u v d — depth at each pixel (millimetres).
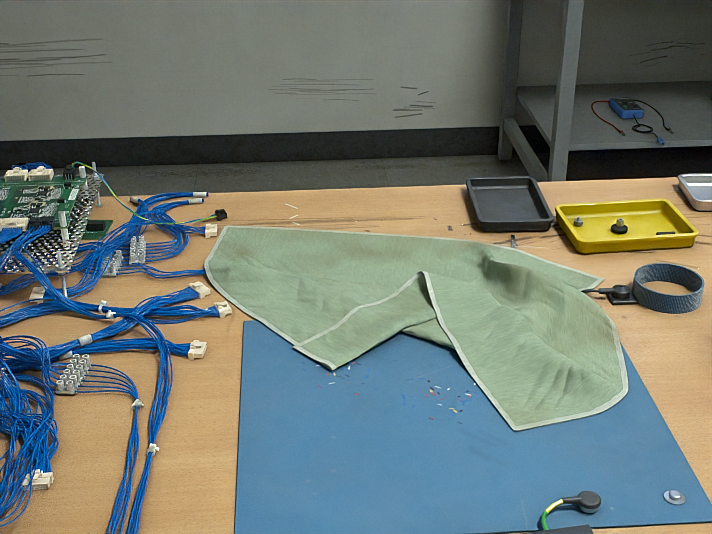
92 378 891
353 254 1089
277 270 1058
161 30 3171
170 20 3158
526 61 3305
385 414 840
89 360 902
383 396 862
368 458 791
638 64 3339
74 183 1139
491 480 768
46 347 881
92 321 975
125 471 776
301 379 885
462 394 865
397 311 975
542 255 1090
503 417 834
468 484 764
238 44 3209
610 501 747
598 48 3303
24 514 741
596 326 946
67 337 950
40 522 733
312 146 3384
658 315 981
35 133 3296
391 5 3187
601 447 802
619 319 975
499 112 3381
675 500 746
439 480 768
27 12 3116
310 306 987
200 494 758
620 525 726
